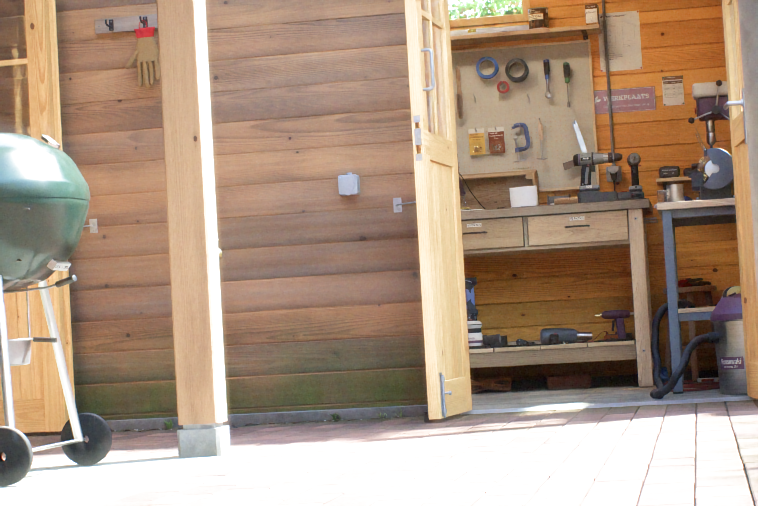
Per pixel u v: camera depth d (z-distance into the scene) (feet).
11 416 15.479
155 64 23.726
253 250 23.642
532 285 30.730
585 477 12.950
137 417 23.830
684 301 25.648
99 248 23.986
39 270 16.116
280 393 23.525
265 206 23.633
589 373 30.527
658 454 14.667
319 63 23.574
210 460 17.030
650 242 30.426
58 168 16.023
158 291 23.835
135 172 23.937
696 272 30.286
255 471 15.350
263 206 23.638
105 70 24.055
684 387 27.013
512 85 30.810
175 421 23.727
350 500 12.247
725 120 30.284
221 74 23.785
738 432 16.694
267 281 23.599
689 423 18.475
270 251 23.604
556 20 30.800
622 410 21.814
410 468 14.708
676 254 30.350
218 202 23.739
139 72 23.766
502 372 30.768
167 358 23.788
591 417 20.633
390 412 23.264
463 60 30.961
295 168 23.583
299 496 12.732
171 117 17.769
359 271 23.403
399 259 23.322
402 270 23.318
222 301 23.689
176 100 17.766
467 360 22.939
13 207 15.622
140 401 23.830
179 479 15.054
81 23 24.123
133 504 12.863
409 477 13.854
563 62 30.680
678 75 30.434
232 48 23.771
